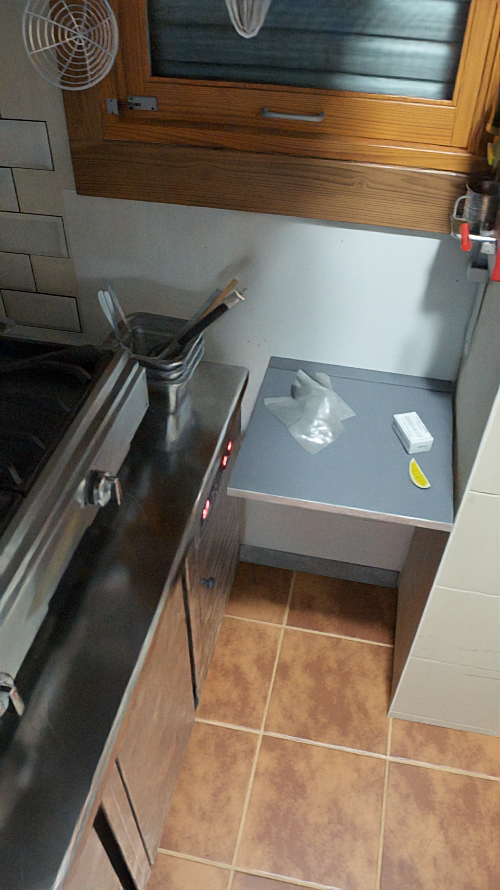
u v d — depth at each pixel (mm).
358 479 1312
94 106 1284
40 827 800
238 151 1292
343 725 1768
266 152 1291
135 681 954
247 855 1529
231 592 2076
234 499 1695
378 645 1949
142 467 1268
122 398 1155
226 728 1757
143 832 1221
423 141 1248
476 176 1227
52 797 827
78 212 1461
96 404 1100
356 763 1693
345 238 1377
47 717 905
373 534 1962
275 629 1982
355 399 1496
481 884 1486
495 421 1072
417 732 1755
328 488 1293
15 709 802
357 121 1249
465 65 1147
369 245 1376
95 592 1058
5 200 1472
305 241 1400
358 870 1508
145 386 1245
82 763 860
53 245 1525
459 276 1380
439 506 1263
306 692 1836
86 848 880
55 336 1710
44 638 995
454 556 1305
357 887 1481
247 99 1263
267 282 1483
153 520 1171
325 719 1779
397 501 1271
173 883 1481
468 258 1350
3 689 780
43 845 785
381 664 1903
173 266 1504
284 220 1378
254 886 1480
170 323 1373
